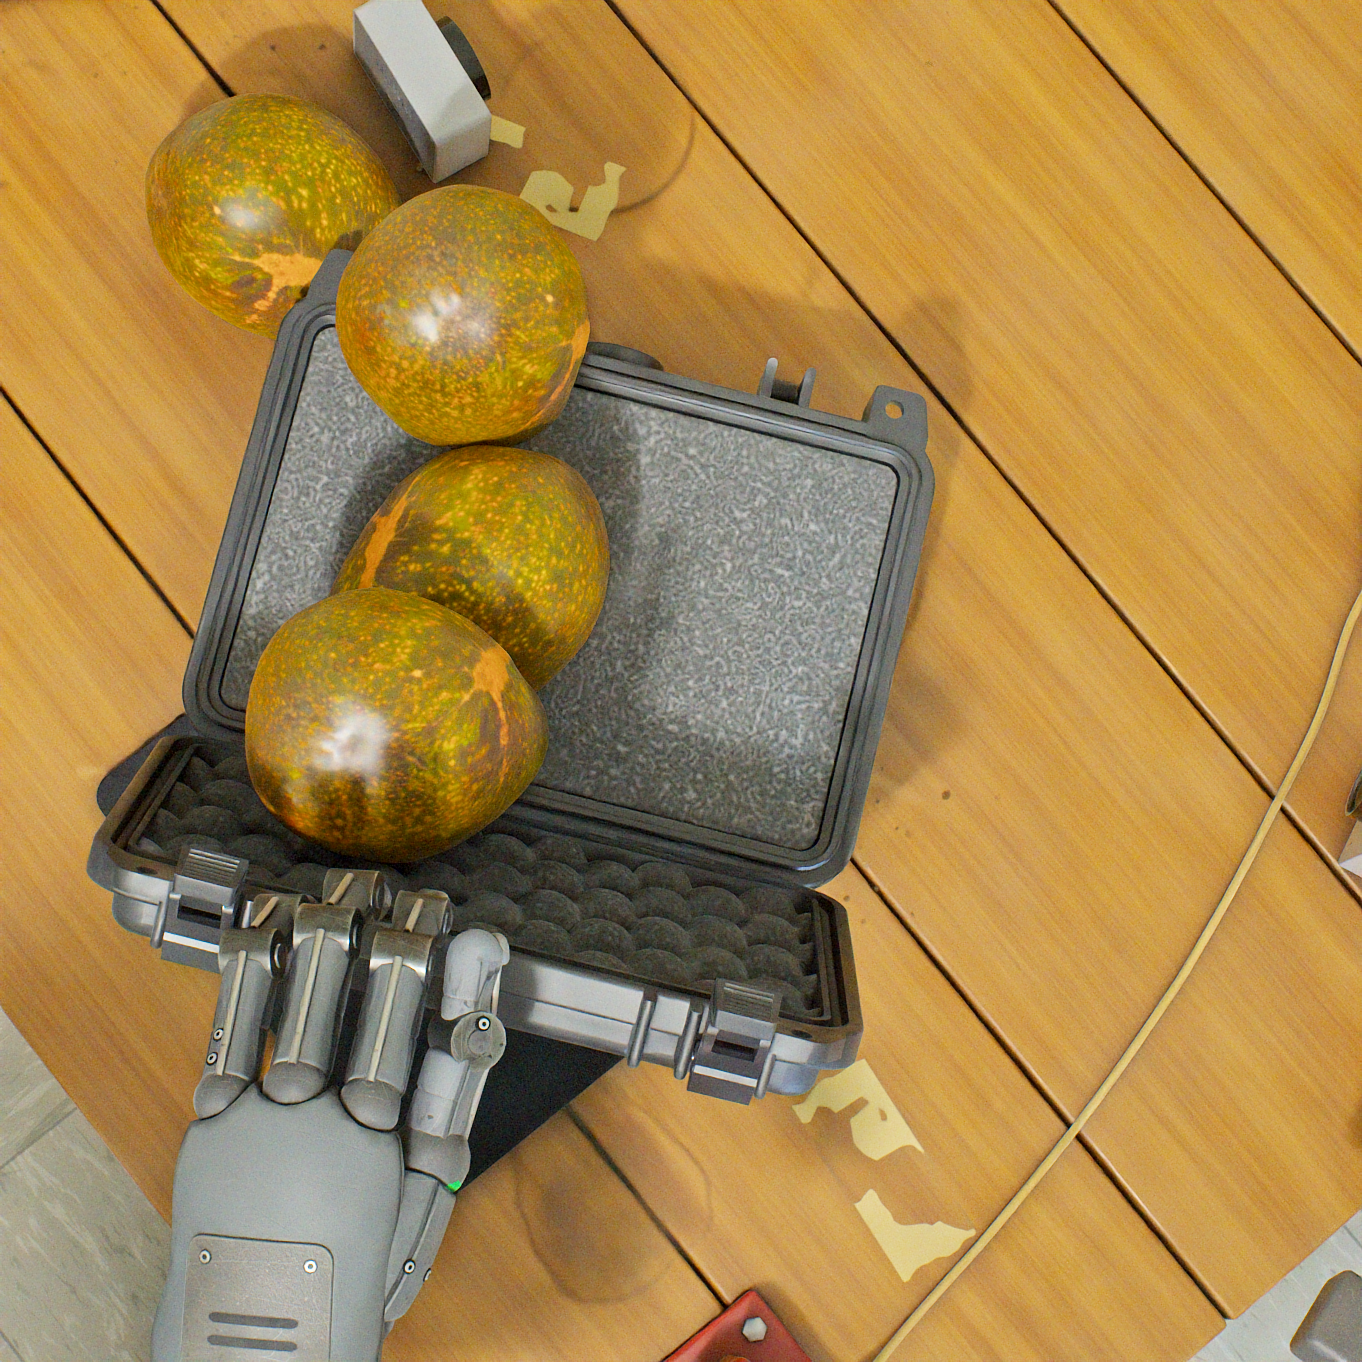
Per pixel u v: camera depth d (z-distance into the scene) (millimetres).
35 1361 1905
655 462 1087
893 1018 1128
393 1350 1092
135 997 1112
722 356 1175
